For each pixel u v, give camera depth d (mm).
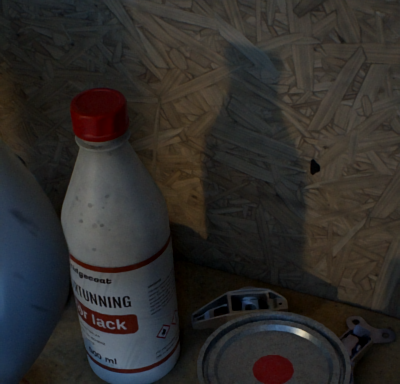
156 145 651
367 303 664
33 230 153
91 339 598
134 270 544
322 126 577
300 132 588
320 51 542
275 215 645
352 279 654
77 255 546
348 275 653
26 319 153
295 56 552
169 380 625
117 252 533
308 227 639
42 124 688
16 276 149
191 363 635
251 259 686
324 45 538
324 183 607
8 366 156
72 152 694
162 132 640
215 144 626
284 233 653
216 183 650
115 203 519
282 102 578
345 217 619
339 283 662
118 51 609
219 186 650
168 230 556
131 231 528
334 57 541
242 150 619
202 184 656
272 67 564
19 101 682
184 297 682
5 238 147
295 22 536
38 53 641
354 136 572
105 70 625
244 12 547
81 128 495
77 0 596
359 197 602
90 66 628
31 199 157
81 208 526
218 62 579
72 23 610
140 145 657
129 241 530
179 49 586
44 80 656
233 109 599
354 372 619
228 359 531
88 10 597
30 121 691
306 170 606
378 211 603
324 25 530
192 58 586
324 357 527
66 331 665
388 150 568
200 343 648
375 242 622
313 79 557
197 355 640
